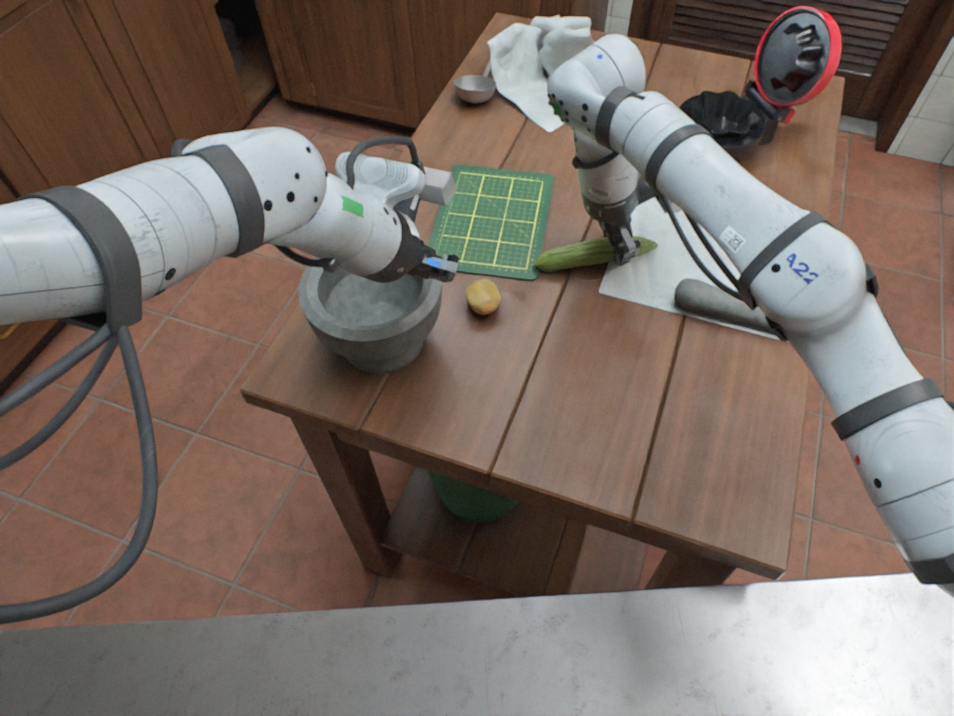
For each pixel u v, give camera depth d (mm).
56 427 440
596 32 1417
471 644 806
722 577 918
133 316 372
